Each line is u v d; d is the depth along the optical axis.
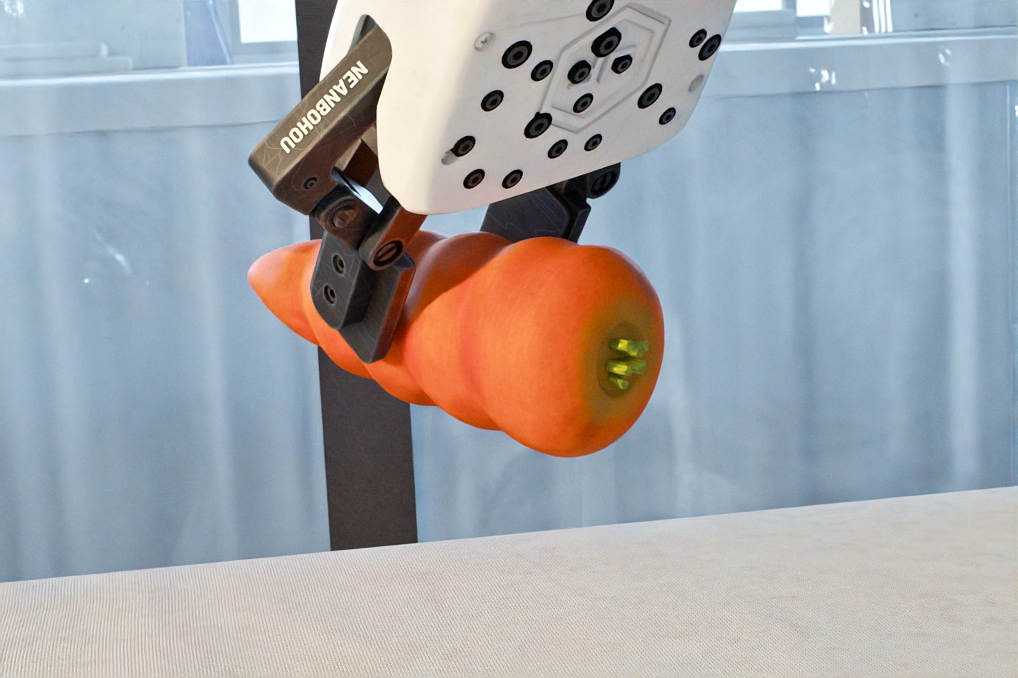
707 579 0.505
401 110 0.460
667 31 0.483
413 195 0.472
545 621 0.477
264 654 0.462
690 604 0.485
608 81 0.484
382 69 0.463
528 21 0.445
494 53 0.447
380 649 0.462
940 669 0.428
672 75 0.501
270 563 0.543
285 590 0.516
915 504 0.573
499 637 0.467
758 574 0.508
